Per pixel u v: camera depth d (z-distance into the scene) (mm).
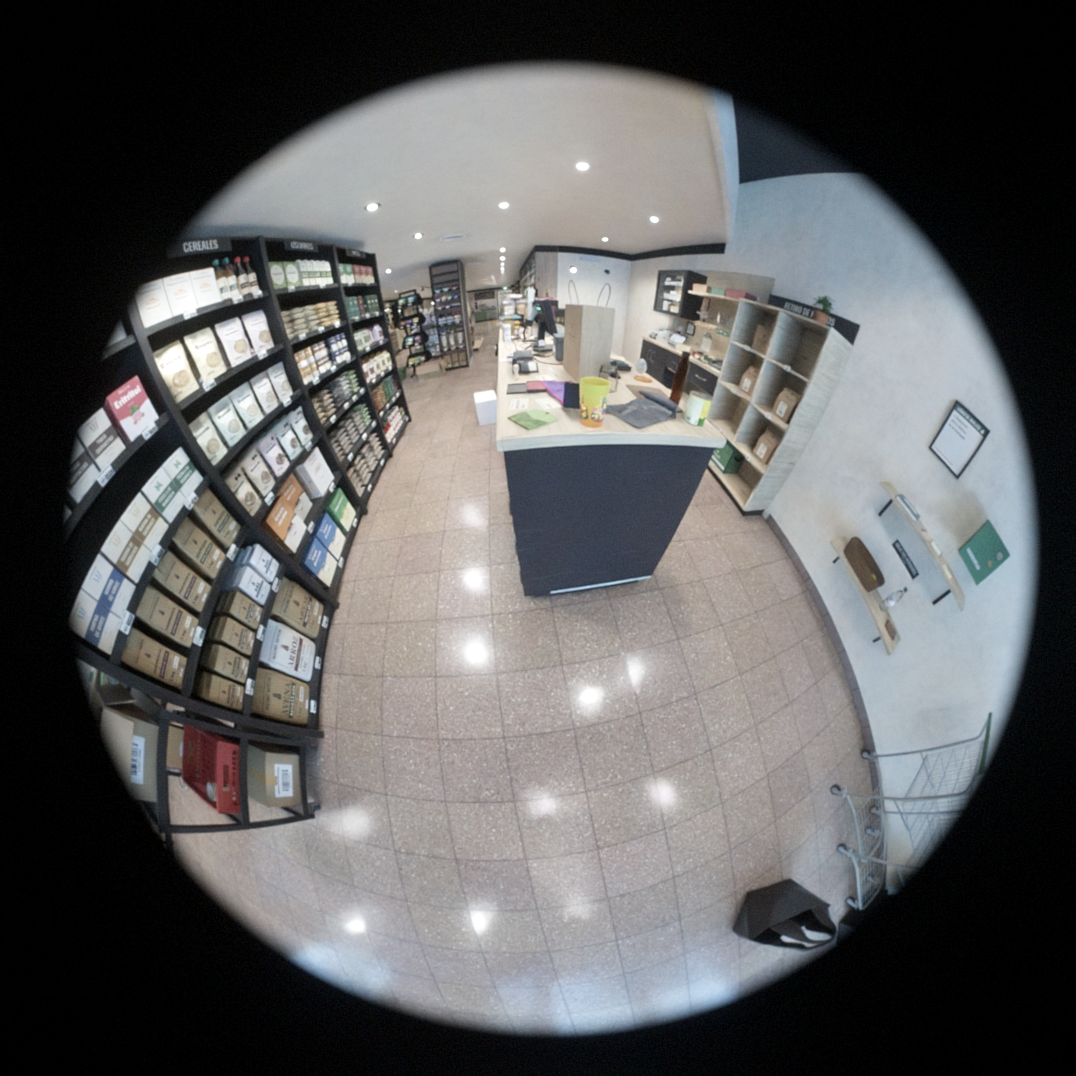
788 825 500
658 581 1479
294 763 577
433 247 1687
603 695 1104
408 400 3309
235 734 343
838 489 1062
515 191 696
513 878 534
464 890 461
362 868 416
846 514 1025
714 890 375
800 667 1070
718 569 1527
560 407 756
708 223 768
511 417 697
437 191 533
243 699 465
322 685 1006
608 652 1234
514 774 873
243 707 446
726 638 1244
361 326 1677
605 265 2541
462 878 506
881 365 464
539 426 668
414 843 590
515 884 512
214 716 287
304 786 539
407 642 1228
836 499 1092
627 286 2843
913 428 411
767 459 1510
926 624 414
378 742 886
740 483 1955
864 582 804
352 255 856
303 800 484
